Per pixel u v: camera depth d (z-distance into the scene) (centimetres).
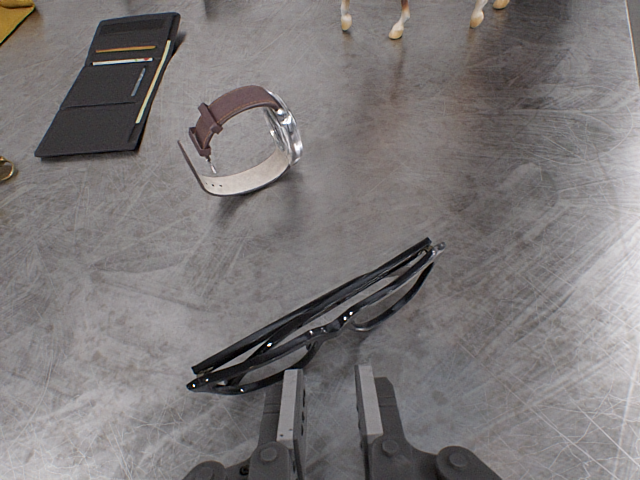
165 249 28.4
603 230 25.5
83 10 48.6
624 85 32.0
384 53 37.4
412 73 35.5
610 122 30.1
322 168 30.8
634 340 21.8
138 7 47.3
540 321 23.0
